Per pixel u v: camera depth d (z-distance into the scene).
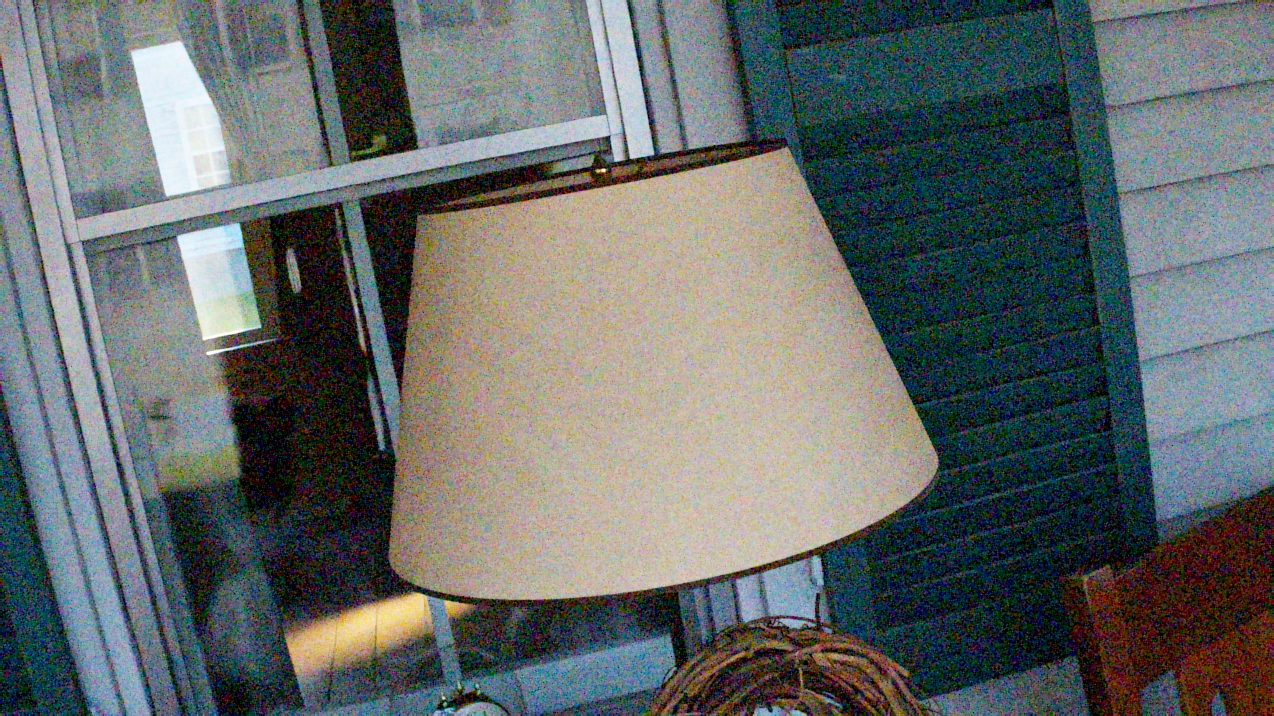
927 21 1.676
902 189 1.680
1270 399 1.855
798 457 0.832
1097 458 1.789
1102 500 1.782
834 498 0.837
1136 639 1.424
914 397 1.729
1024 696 1.854
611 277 0.828
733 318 0.835
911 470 0.890
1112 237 1.736
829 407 0.852
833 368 0.864
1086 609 1.389
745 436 0.823
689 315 0.828
